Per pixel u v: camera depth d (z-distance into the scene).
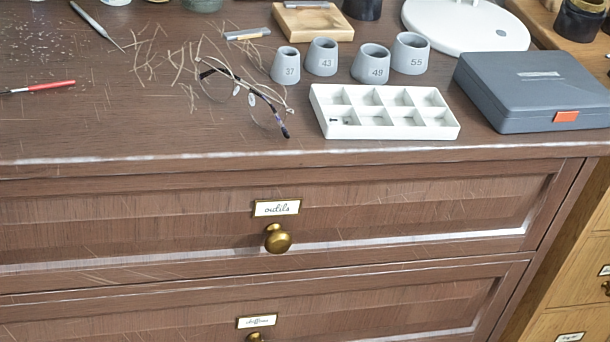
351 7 1.000
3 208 0.745
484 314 1.123
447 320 1.110
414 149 0.809
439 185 0.892
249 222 0.845
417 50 0.901
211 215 0.821
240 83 0.779
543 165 0.906
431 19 1.003
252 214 0.837
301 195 0.842
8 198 0.732
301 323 1.015
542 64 0.921
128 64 0.832
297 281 0.945
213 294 0.920
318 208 0.858
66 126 0.733
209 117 0.784
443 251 0.980
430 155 0.821
